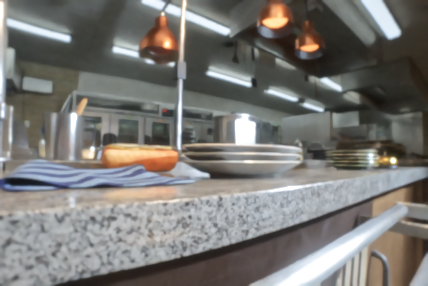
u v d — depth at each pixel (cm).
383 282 50.9
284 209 21.1
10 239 9.1
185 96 568.4
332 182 27.4
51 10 240.6
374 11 183.2
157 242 13.5
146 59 93.1
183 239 14.6
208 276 20.0
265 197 19.5
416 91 324.7
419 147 446.2
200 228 15.4
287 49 257.1
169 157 44.1
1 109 39.2
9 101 350.9
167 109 446.7
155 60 95.8
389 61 288.7
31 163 19.5
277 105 720.9
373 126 694.7
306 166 77.7
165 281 17.4
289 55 259.0
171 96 545.0
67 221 10.6
